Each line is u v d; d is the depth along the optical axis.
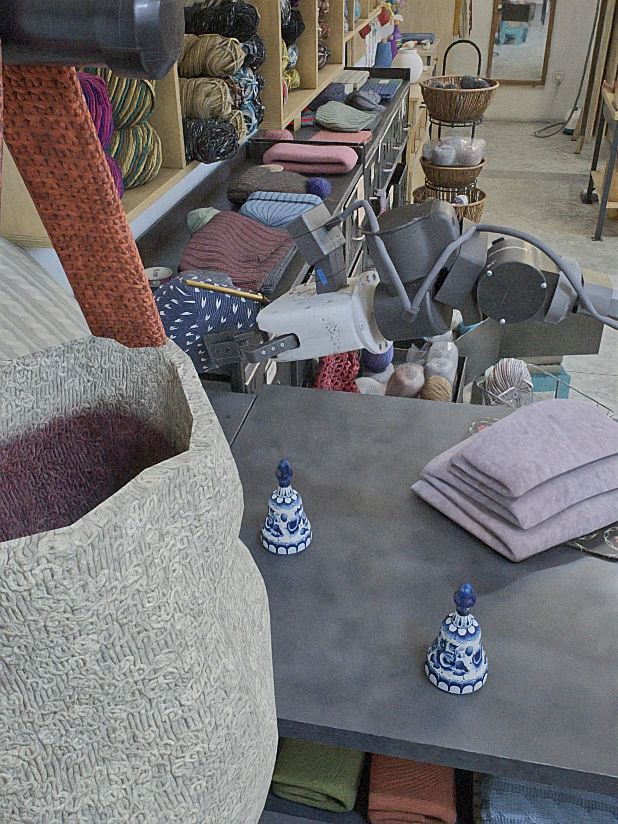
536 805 0.966
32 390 0.372
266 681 0.437
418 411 1.377
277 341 0.718
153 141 1.483
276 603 1.001
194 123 1.606
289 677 0.905
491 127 7.346
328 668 0.915
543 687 0.891
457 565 1.056
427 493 1.161
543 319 0.667
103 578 0.258
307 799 1.044
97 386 0.395
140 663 0.294
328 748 1.063
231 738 0.359
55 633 0.256
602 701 0.874
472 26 7.202
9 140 0.300
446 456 1.179
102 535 0.254
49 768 0.299
